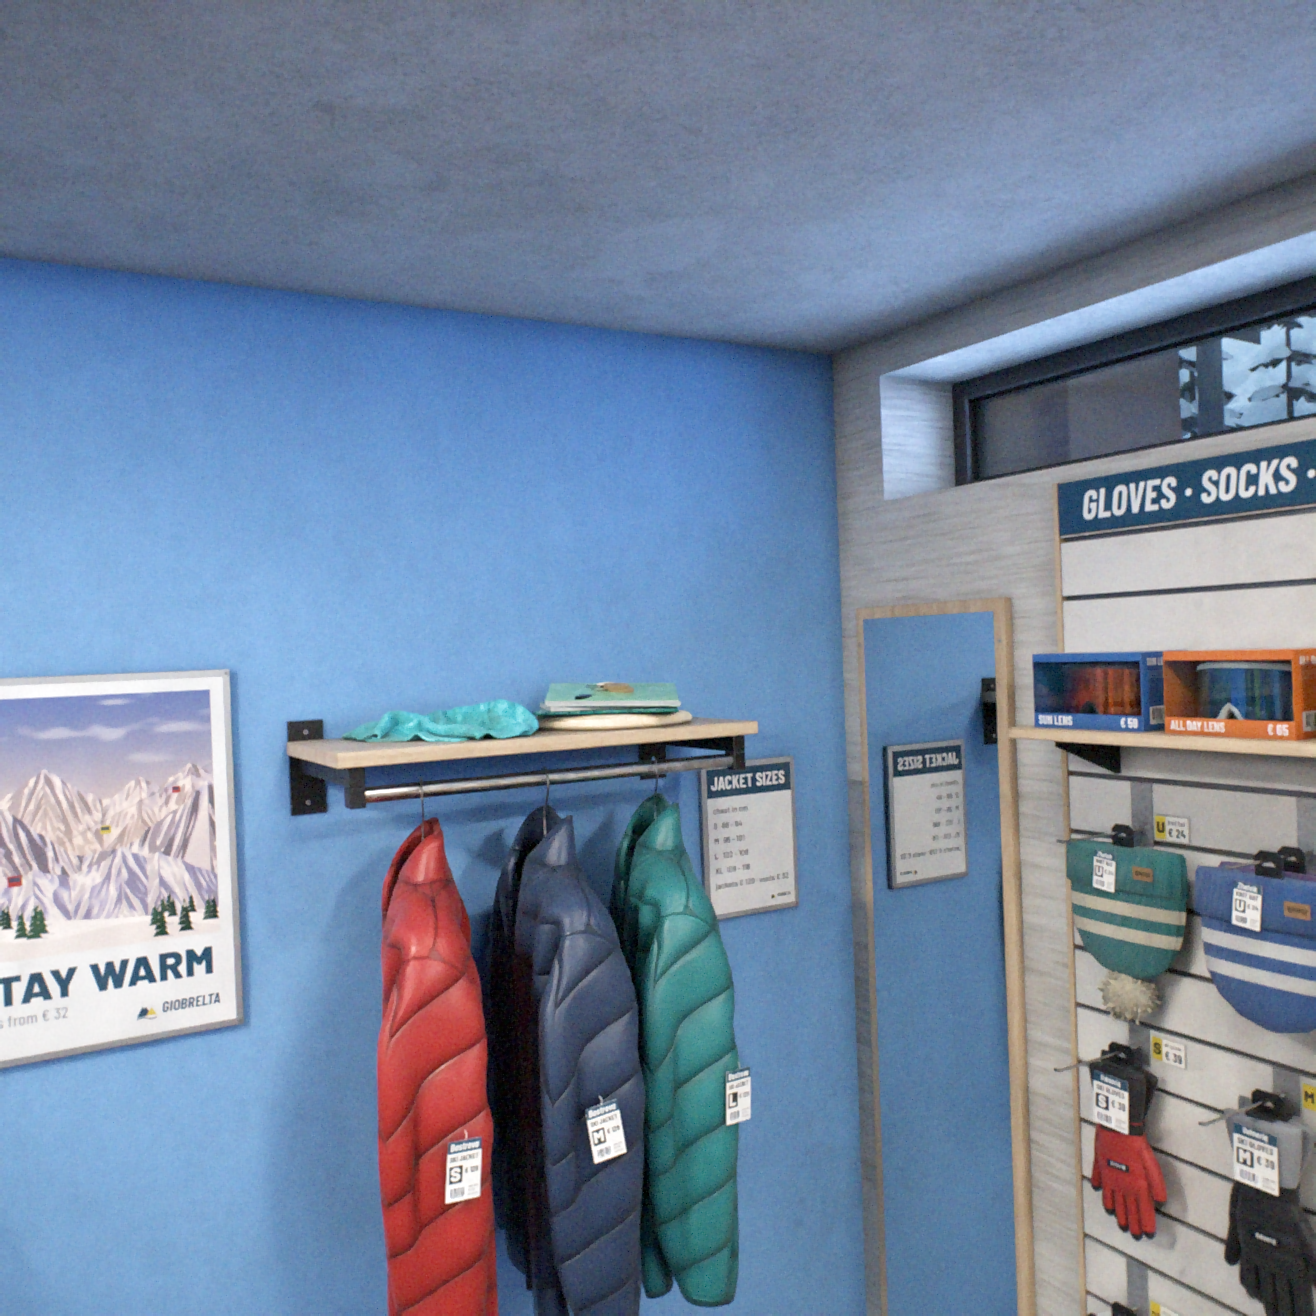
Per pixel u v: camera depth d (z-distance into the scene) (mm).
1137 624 1886
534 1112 1731
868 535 2480
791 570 2501
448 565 2116
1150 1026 1906
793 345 2467
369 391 2046
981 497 2196
